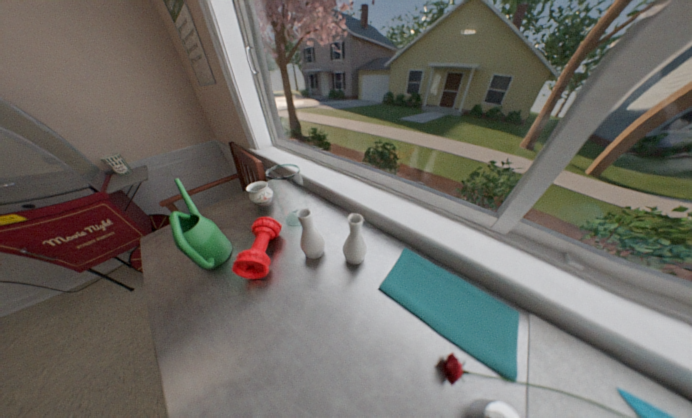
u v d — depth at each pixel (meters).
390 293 0.347
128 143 1.020
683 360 0.200
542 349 0.255
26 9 0.658
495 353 0.254
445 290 0.351
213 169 1.562
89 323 0.869
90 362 0.734
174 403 0.199
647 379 0.219
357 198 0.534
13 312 0.911
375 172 0.575
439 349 0.272
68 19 0.704
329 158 0.697
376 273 0.394
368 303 0.338
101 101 0.849
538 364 0.238
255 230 0.415
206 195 1.607
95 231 0.796
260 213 0.561
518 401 0.205
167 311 0.301
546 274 0.317
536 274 0.318
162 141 1.173
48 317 0.886
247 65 0.677
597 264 0.302
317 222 0.532
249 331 0.288
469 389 0.224
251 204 0.601
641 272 0.259
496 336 0.275
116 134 0.954
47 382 0.686
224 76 0.674
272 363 0.253
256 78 0.715
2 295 0.872
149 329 0.883
